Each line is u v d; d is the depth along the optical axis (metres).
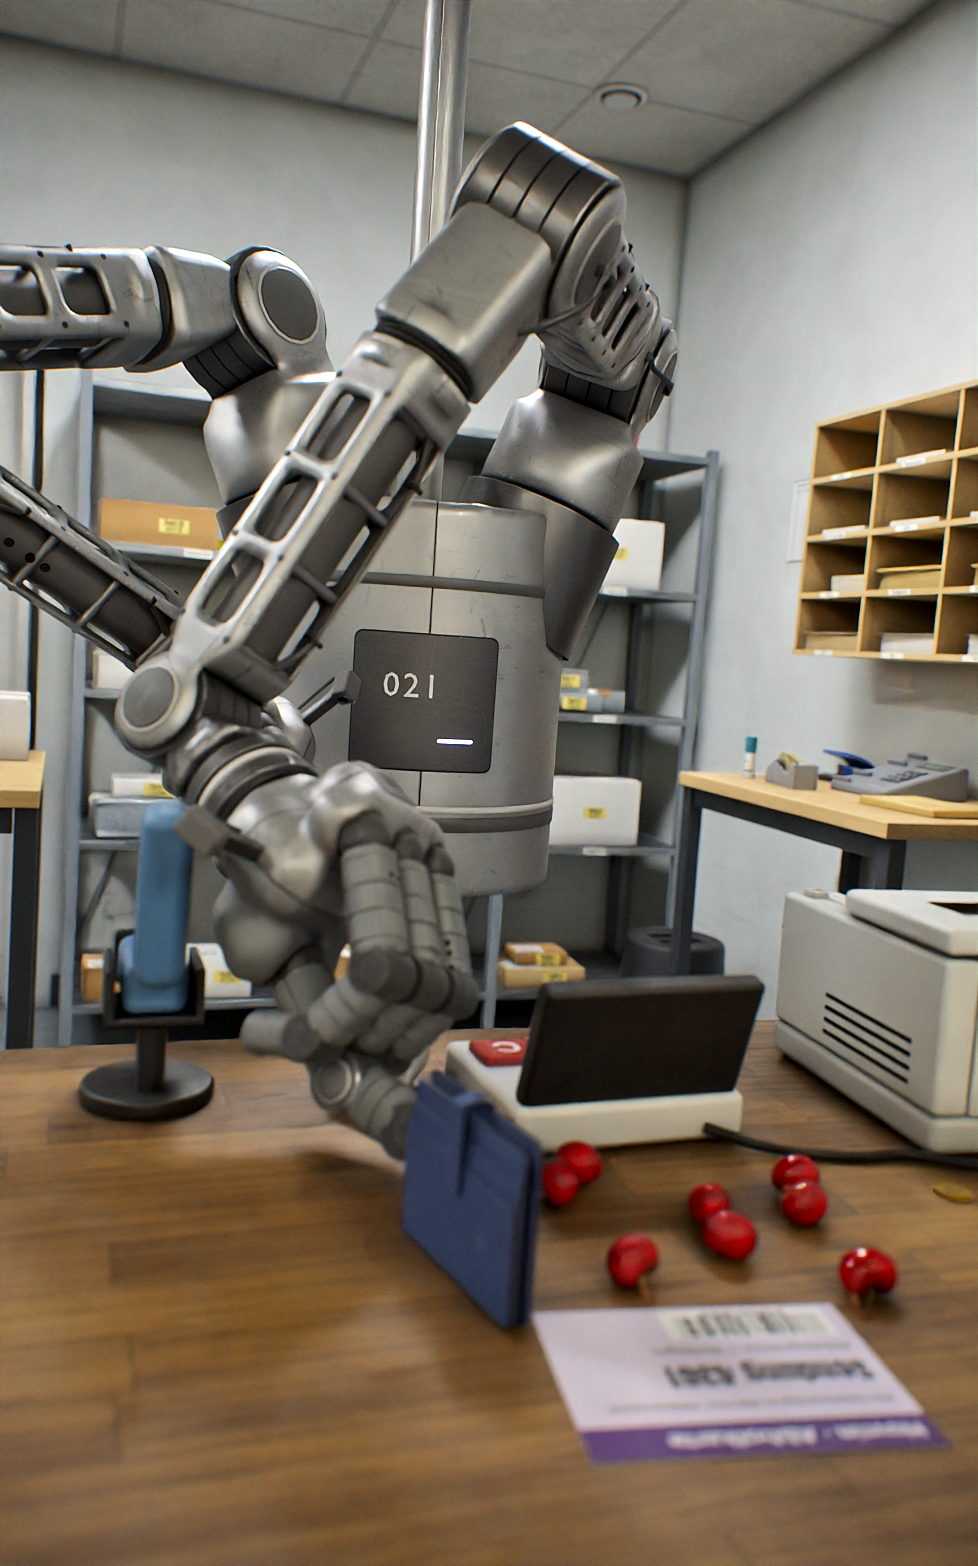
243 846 0.699
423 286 0.846
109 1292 0.570
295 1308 0.566
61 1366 0.511
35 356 1.172
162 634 1.151
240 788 0.768
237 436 1.283
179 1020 0.776
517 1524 0.437
